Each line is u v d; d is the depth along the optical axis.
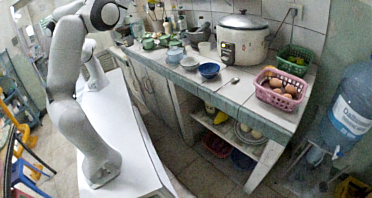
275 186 0.875
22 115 1.555
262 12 0.757
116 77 1.201
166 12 1.440
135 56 1.038
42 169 1.069
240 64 0.677
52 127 1.656
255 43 0.600
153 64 0.853
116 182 0.501
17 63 1.299
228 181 0.998
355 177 0.541
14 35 1.103
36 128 1.653
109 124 0.773
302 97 0.393
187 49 0.942
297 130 0.947
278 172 0.959
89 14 0.344
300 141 0.957
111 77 1.217
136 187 0.485
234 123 0.895
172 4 1.308
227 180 1.006
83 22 0.365
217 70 0.658
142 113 1.723
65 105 0.317
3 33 0.904
